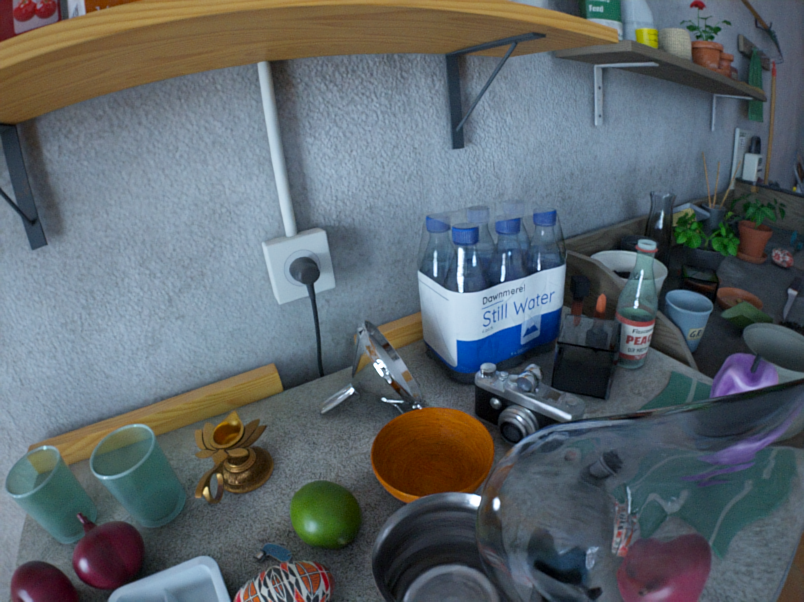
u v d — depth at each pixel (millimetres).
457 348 497
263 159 461
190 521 345
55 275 372
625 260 768
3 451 378
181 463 422
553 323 541
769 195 1095
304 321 571
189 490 384
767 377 286
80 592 247
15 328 357
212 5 201
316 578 254
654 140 867
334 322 597
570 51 573
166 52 259
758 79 1110
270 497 378
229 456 380
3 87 170
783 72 1443
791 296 674
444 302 484
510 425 393
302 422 485
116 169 373
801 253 912
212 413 504
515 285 480
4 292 338
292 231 496
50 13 204
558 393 387
